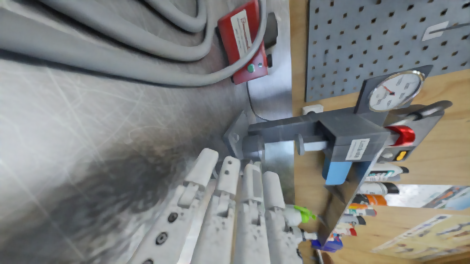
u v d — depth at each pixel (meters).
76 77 0.053
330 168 0.503
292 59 0.387
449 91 0.355
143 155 0.075
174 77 0.093
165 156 0.089
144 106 0.079
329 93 0.412
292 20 0.330
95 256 0.051
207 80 0.140
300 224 1.334
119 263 0.058
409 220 0.830
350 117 0.204
